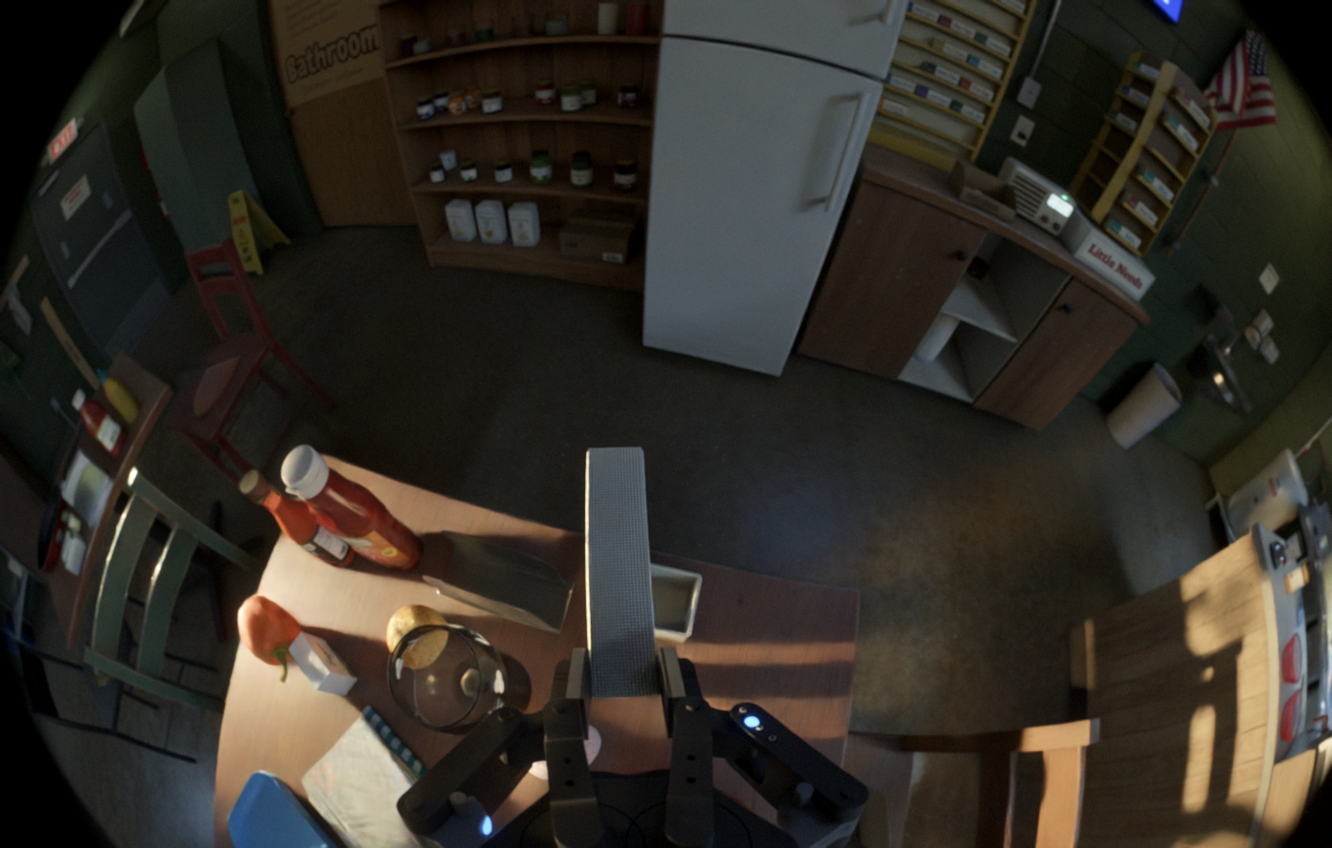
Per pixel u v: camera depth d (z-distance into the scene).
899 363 1.537
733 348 1.545
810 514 1.372
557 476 1.351
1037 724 1.005
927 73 0.942
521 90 1.329
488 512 0.488
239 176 1.470
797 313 1.354
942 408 1.698
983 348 1.556
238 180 1.478
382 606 0.407
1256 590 0.398
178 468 1.099
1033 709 1.036
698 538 1.294
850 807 0.089
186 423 0.773
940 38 0.843
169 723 0.473
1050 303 1.128
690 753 0.109
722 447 1.472
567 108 1.203
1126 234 0.859
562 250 1.741
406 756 0.319
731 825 0.087
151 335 1.504
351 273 1.837
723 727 0.133
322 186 1.815
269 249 2.005
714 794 0.099
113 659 0.190
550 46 1.160
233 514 1.078
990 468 1.559
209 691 0.715
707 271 1.296
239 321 1.607
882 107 1.108
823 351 1.587
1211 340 1.193
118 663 0.198
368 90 1.315
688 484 1.386
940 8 0.747
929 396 1.725
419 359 1.550
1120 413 1.743
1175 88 0.363
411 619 0.377
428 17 0.983
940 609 1.229
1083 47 0.617
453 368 1.540
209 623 0.842
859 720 1.036
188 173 1.031
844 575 1.272
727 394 1.596
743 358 1.575
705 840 0.076
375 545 0.364
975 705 1.056
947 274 1.178
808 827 0.090
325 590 0.401
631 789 0.099
